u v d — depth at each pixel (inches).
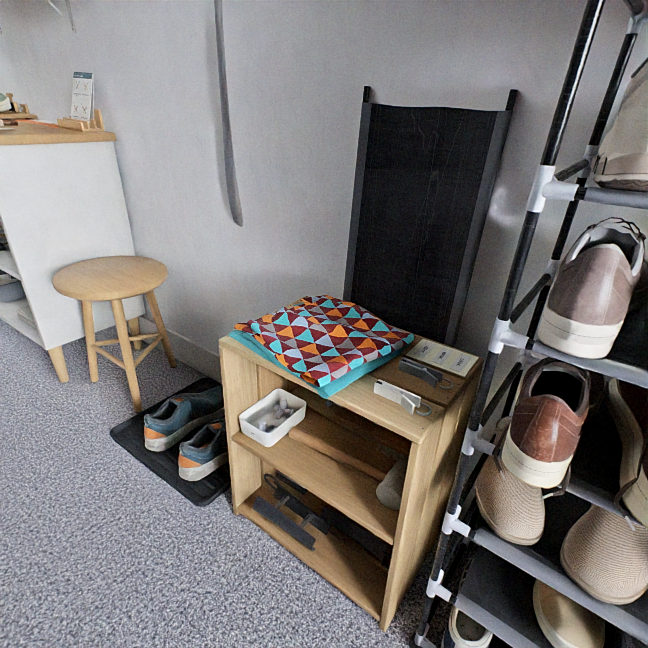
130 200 57.42
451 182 31.09
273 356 30.05
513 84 27.05
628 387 23.44
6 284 63.39
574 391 25.73
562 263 18.78
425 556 38.52
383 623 33.02
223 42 37.52
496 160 28.50
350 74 33.01
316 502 41.85
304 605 34.90
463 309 33.35
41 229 50.25
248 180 43.34
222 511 42.14
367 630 33.54
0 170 45.61
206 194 47.93
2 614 33.91
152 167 51.94
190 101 44.13
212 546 38.97
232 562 37.75
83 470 46.05
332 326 32.44
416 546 33.21
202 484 44.69
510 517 24.74
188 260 54.65
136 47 45.94
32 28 55.90
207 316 56.79
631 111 14.35
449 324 34.39
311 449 35.64
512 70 26.83
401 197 33.72
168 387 58.99
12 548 38.44
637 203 14.97
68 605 34.49
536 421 18.93
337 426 38.24
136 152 52.72
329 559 36.88
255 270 47.73
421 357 31.16
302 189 39.70
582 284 16.56
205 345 59.74
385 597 31.62
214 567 37.32
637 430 21.17
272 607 34.69
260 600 35.11
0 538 39.24
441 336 35.28
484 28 26.93
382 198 34.72
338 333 31.83
